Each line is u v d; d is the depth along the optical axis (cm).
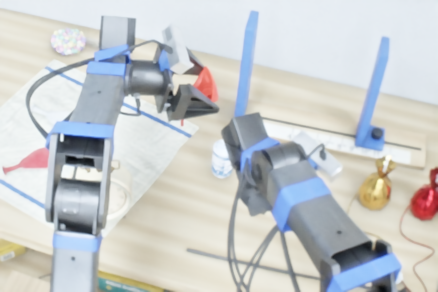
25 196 134.8
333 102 150.1
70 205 95.0
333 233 78.9
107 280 170.2
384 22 141.3
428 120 144.4
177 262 122.7
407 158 135.5
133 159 140.8
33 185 136.7
